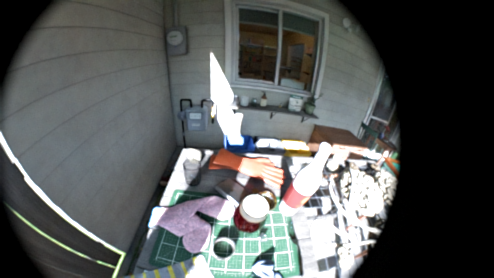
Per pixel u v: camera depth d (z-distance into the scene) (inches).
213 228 15.06
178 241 13.73
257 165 21.62
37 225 10.74
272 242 12.40
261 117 66.62
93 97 23.75
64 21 10.98
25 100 9.46
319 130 53.95
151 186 55.30
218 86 62.35
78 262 16.73
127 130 37.82
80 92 20.15
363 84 37.22
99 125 26.76
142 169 47.85
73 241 17.50
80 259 17.59
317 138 55.64
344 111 50.28
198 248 12.72
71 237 17.32
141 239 39.94
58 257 12.51
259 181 20.91
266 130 70.30
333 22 27.82
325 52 38.06
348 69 37.52
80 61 18.09
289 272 8.80
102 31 20.54
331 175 51.84
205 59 55.70
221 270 10.59
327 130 51.72
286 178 20.70
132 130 40.64
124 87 33.66
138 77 39.43
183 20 46.00
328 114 54.91
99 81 24.55
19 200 8.62
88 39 17.89
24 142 10.11
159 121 59.78
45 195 14.74
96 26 18.25
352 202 11.76
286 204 14.54
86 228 21.26
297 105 53.85
